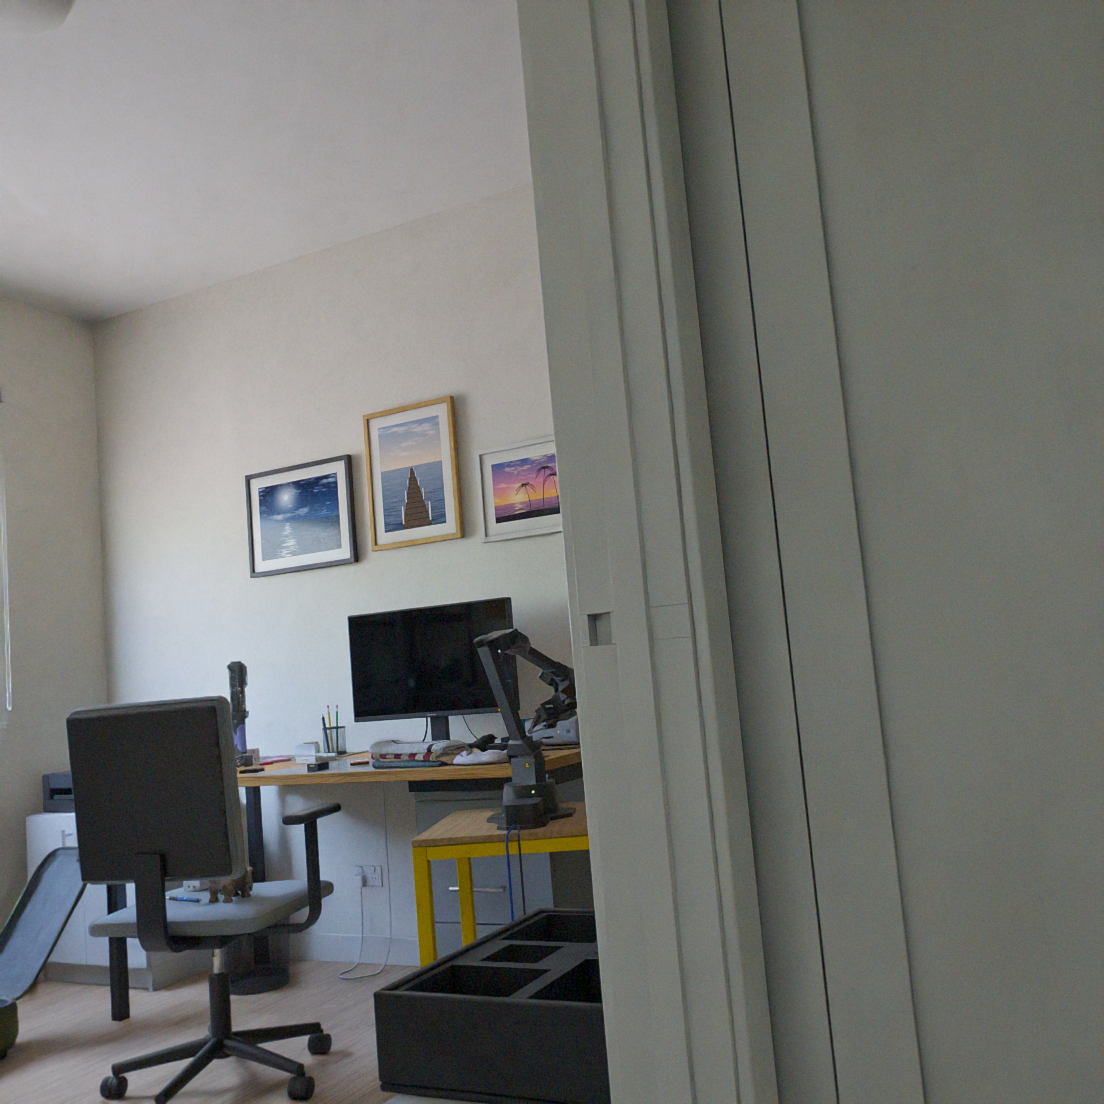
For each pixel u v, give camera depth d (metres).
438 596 3.765
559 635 3.538
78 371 4.573
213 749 2.500
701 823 0.950
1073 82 0.937
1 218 3.619
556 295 1.047
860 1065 0.965
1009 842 0.926
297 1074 2.589
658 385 0.992
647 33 1.026
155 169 3.377
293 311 4.146
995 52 0.968
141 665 4.416
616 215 1.022
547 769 2.815
